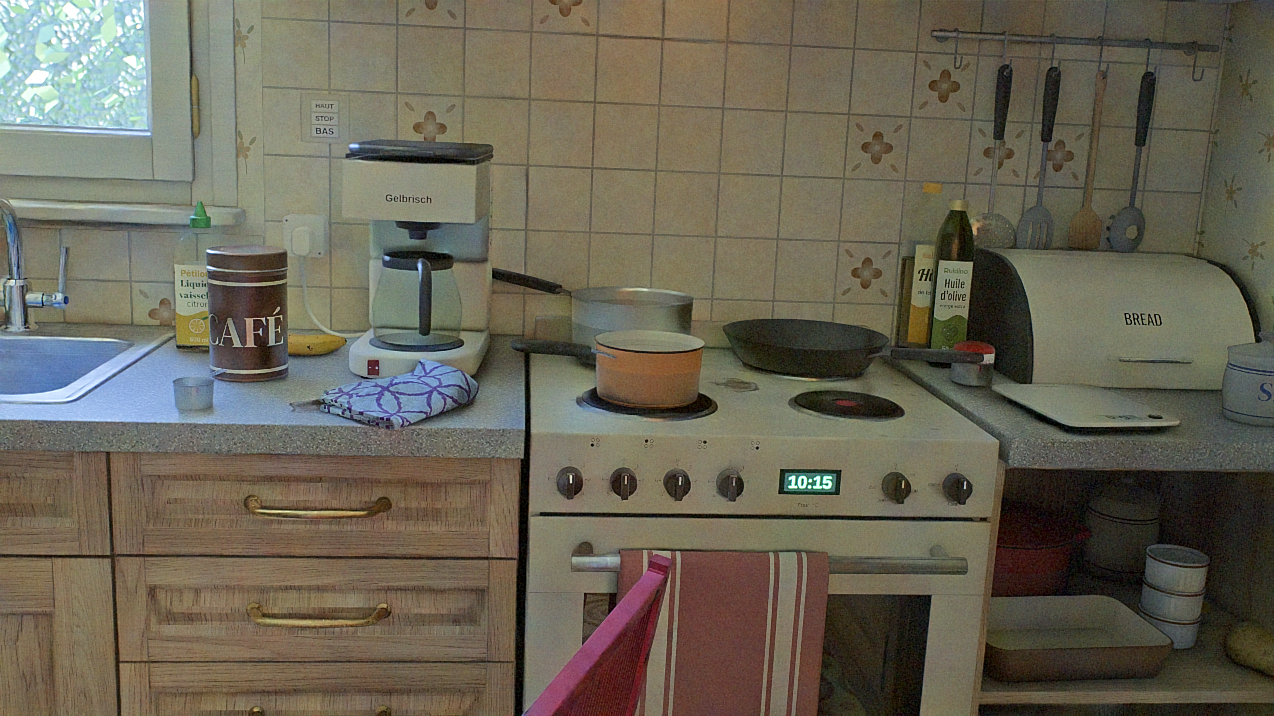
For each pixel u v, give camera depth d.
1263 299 1.943
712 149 2.013
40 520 1.459
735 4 1.968
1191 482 2.095
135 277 1.968
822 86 2.008
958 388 1.783
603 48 1.963
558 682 0.948
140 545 1.472
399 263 1.653
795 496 1.515
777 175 2.032
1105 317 1.833
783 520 1.514
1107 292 1.859
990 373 1.805
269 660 1.518
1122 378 1.824
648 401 1.565
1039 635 1.834
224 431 1.414
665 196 2.022
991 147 2.056
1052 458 1.518
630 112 1.988
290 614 1.510
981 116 2.044
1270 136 1.936
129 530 1.467
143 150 1.919
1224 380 1.664
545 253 2.022
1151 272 1.908
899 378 1.873
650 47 1.969
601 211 2.017
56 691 1.503
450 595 1.530
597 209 2.015
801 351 1.788
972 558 1.548
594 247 2.028
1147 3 2.031
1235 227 2.024
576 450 1.476
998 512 1.591
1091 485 2.137
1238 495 1.958
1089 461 1.524
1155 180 2.095
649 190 2.017
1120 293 1.860
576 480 1.461
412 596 1.525
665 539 1.504
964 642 1.572
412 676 1.540
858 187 2.049
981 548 1.547
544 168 1.993
